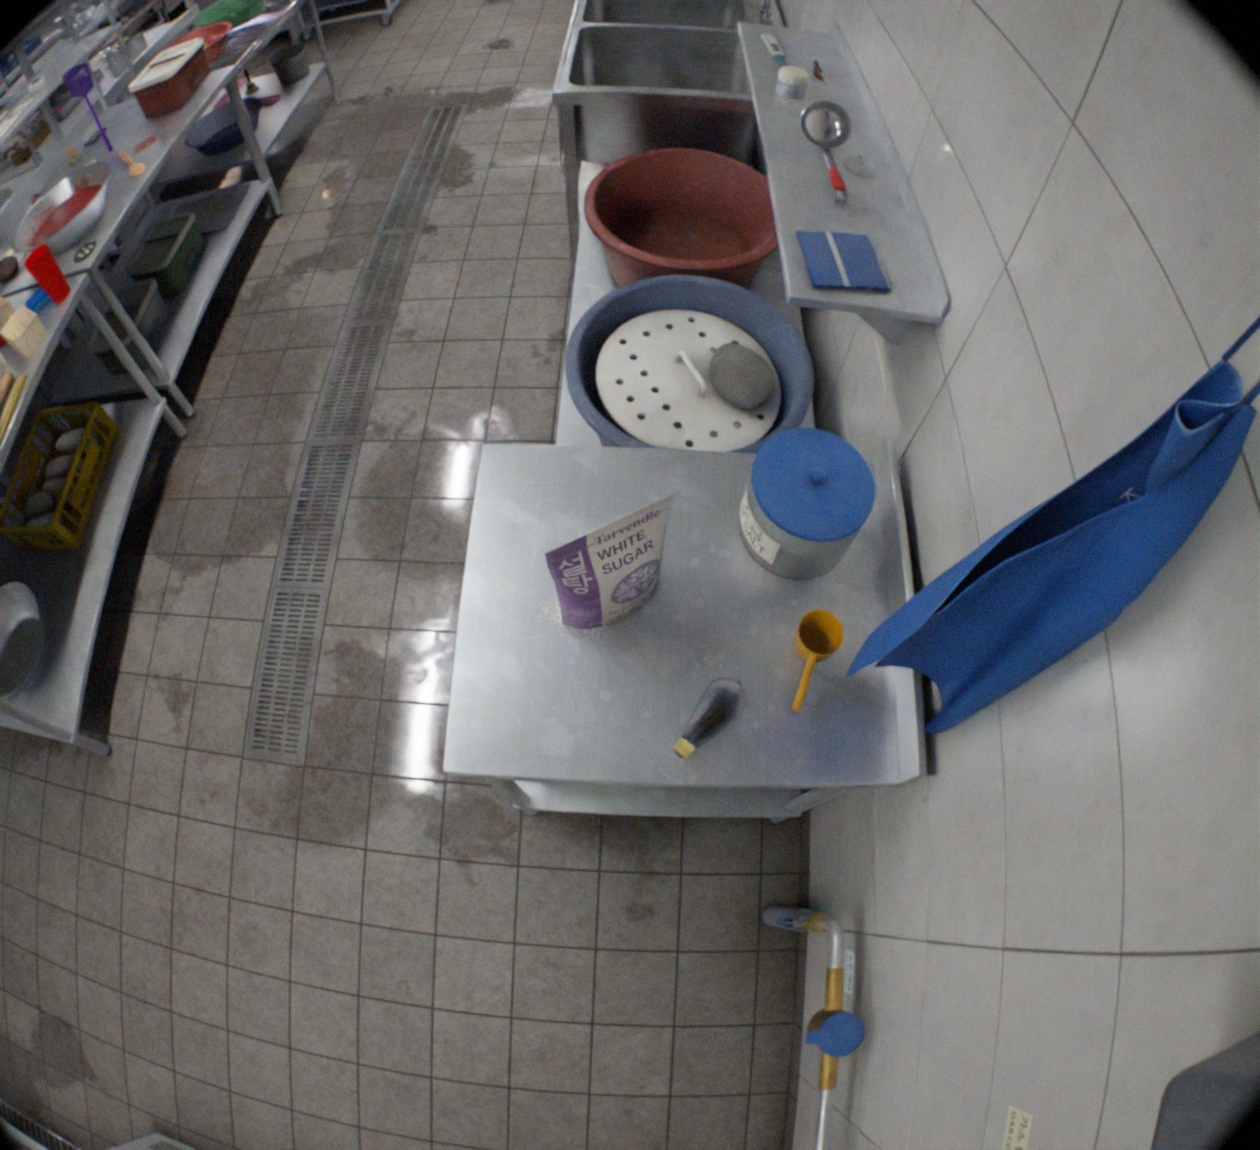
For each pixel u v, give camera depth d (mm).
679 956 1745
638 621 1176
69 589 1872
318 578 2126
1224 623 436
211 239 2435
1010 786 798
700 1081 1613
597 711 1124
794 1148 1426
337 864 1820
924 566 1144
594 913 1789
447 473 2253
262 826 1850
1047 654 676
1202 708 457
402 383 2384
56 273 1434
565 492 1260
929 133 987
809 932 1654
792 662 1151
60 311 1500
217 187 2909
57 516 1788
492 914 1784
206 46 2125
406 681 2012
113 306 1760
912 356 1182
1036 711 755
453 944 1751
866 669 1147
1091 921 570
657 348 1636
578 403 1511
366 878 1810
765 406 1605
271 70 3414
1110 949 524
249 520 2199
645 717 1120
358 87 3208
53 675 1768
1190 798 456
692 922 1779
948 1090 776
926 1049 883
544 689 1136
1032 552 600
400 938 1752
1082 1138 453
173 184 2966
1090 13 458
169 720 1953
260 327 2509
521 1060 1635
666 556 1217
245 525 2192
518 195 2752
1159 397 519
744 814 1672
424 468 2261
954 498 1024
